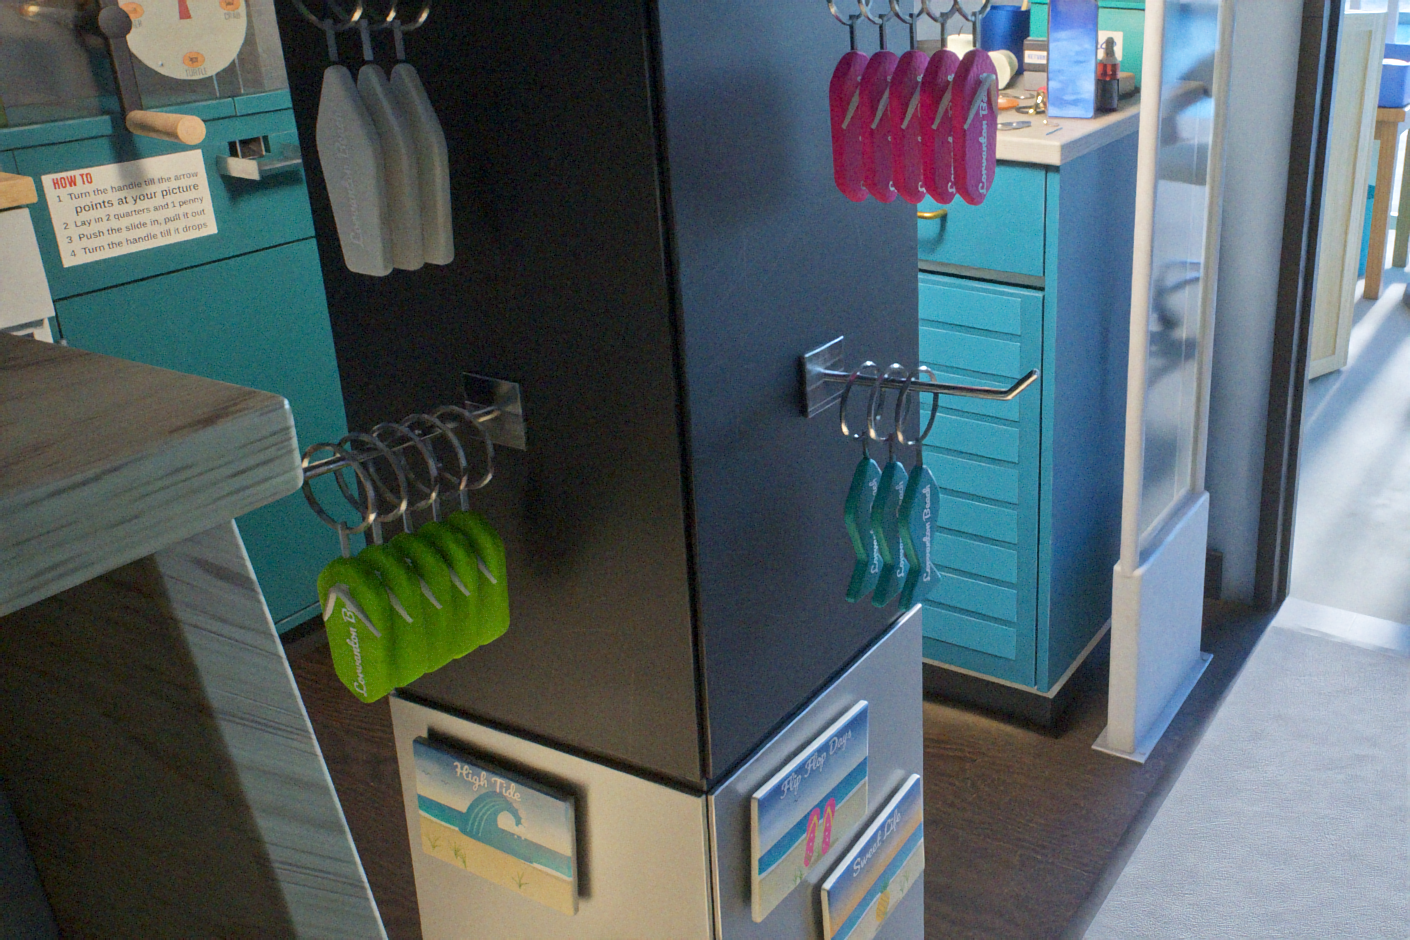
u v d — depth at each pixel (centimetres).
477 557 46.6
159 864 29.2
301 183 210.1
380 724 211.8
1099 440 204.9
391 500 44.6
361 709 215.4
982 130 44.6
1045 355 185.1
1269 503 238.2
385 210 40.8
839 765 55.4
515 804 52.2
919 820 63.0
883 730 59.7
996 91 45.1
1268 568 242.1
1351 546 267.8
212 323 201.4
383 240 41.0
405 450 49.8
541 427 46.6
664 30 40.2
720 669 47.9
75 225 183.2
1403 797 196.6
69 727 29.0
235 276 203.3
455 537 45.4
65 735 29.2
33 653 28.7
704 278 43.6
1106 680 223.5
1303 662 228.0
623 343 43.9
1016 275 185.4
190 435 25.1
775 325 47.4
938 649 208.4
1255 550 242.5
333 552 225.8
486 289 45.7
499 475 48.2
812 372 49.5
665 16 40.1
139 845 29.3
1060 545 197.5
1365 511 282.1
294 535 218.9
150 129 180.8
